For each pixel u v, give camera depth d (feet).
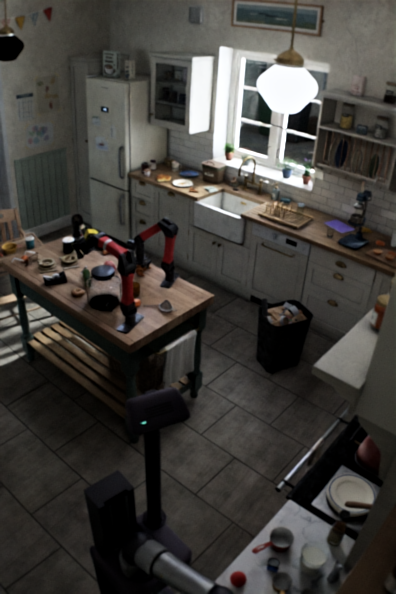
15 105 16.304
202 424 11.679
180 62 15.105
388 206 13.749
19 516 9.205
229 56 15.674
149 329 9.685
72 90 17.648
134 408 4.495
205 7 14.863
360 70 12.655
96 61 16.804
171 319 10.006
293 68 6.629
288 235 13.934
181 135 17.717
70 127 18.506
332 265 13.498
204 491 10.089
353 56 12.606
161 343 10.394
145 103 16.578
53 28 16.061
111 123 16.724
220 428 11.603
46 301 11.181
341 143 13.366
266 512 9.718
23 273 11.188
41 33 15.803
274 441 11.342
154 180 16.738
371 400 4.509
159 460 5.161
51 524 9.138
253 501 9.933
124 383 11.707
